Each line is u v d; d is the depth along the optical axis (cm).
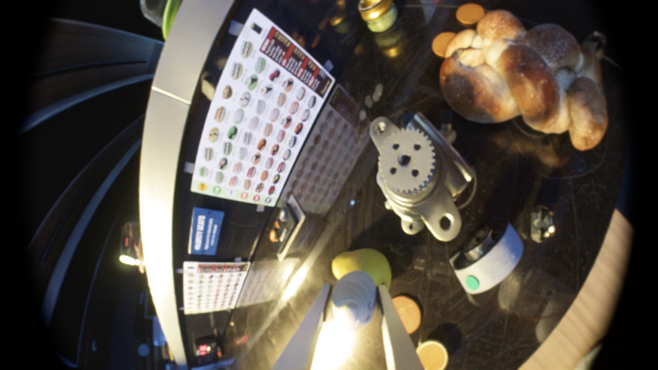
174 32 12.7
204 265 35.1
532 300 6.2
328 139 32.2
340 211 26.6
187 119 20.9
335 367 19.4
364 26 31.5
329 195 29.0
